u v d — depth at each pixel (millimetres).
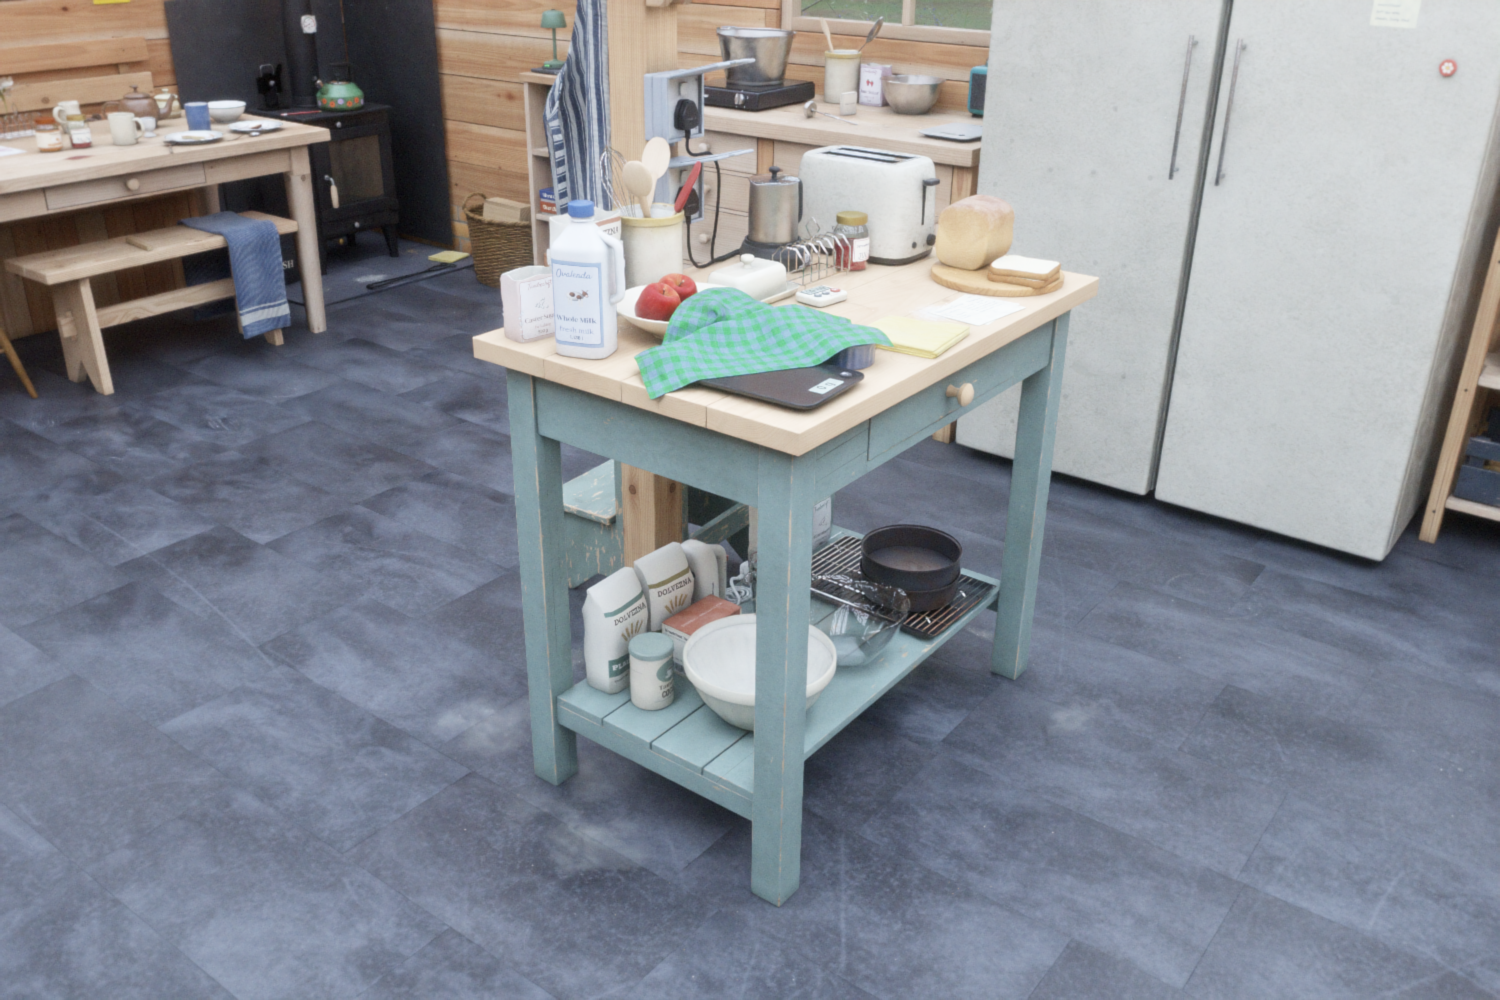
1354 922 2131
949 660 2851
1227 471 3371
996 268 2349
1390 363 3036
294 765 2482
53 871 2204
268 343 4766
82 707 2646
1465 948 2080
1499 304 3141
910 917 2133
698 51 4754
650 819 2351
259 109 5435
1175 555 3317
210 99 5454
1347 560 3303
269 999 1957
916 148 3664
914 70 4249
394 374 4478
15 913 2112
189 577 3150
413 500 3561
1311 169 2999
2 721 2598
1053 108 3330
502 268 5387
